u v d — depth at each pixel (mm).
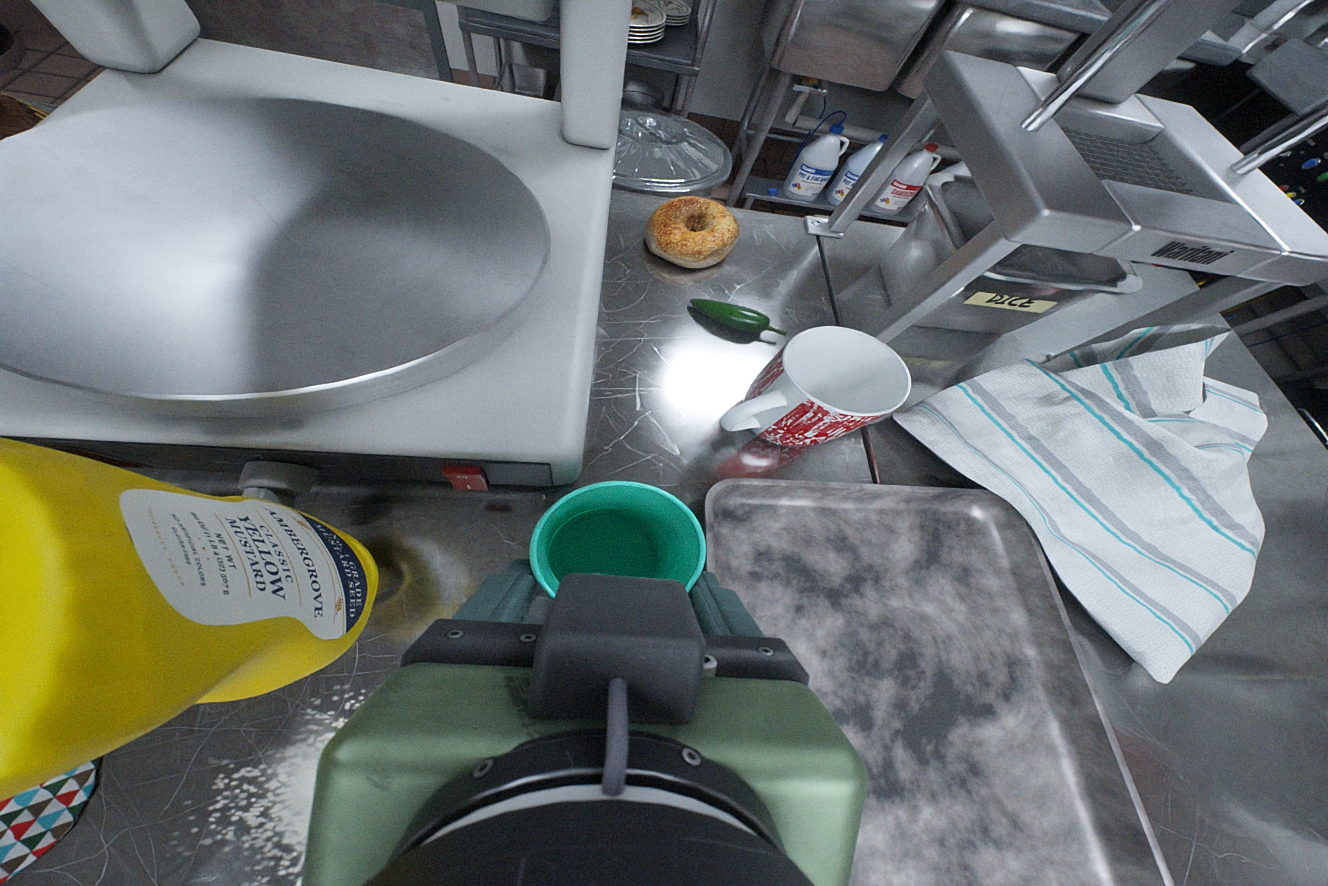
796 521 314
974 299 384
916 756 257
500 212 253
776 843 67
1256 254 273
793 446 328
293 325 197
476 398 219
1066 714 277
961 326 433
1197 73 1745
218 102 256
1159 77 1349
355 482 276
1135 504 346
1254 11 1511
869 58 1307
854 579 301
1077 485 358
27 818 187
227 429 192
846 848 77
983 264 292
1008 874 238
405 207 242
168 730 209
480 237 241
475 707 83
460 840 53
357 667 232
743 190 1893
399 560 260
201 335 187
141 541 104
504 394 223
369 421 204
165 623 100
